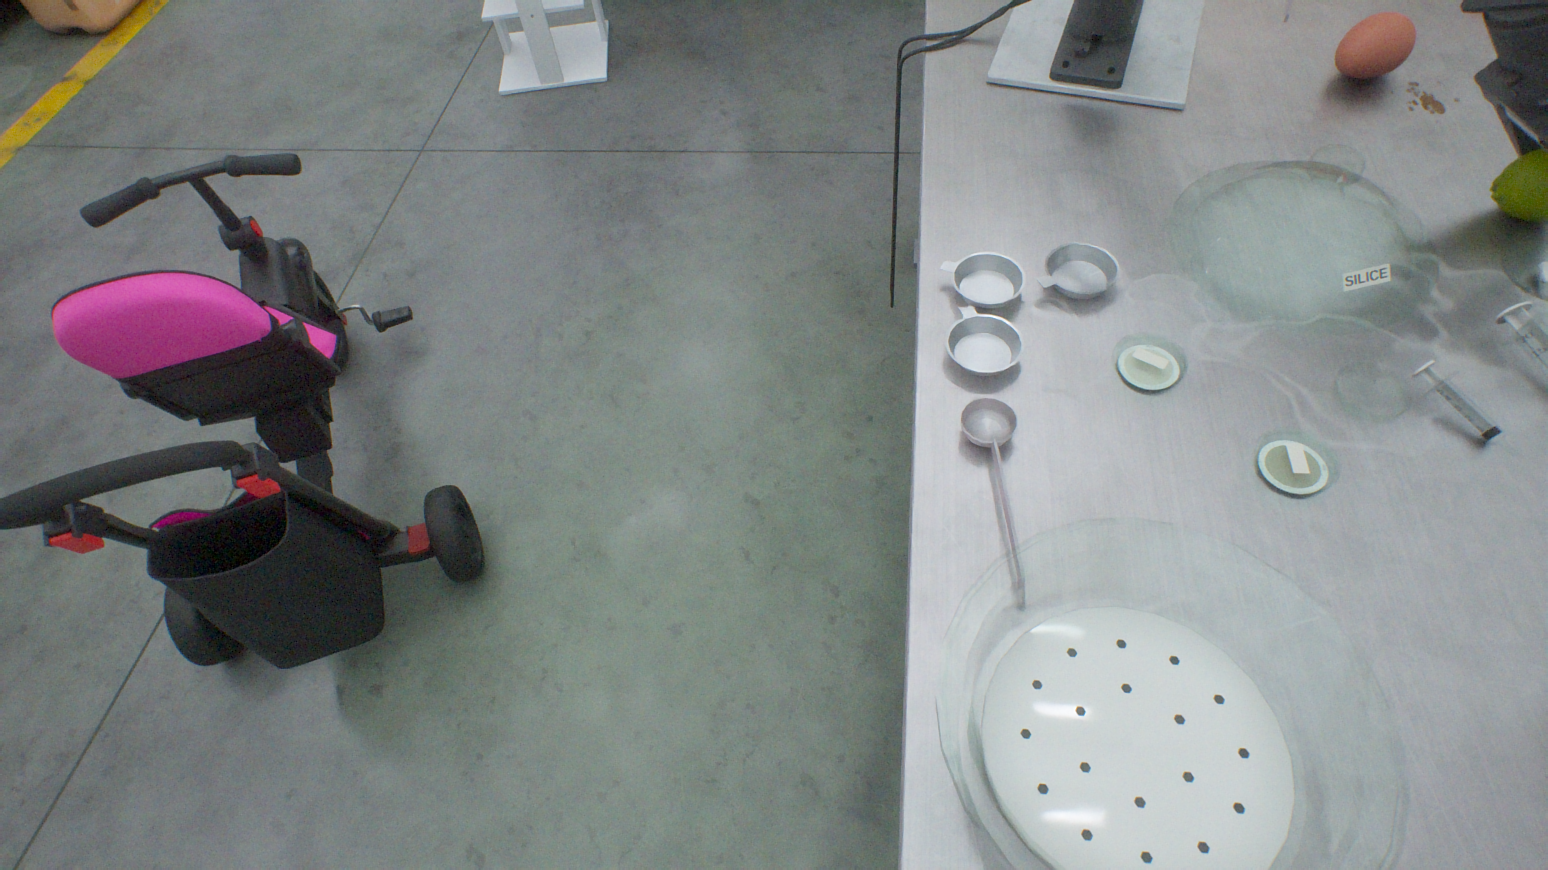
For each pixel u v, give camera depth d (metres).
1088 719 0.492
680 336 1.950
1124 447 0.685
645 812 1.362
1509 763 0.532
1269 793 0.463
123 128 2.623
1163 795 0.466
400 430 1.853
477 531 1.656
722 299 2.007
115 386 1.994
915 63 2.503
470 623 1.576
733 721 1.436
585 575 1.616
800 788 1.366
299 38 2.863
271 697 1.521
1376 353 0.719
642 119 2.445
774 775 1.381
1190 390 0.712
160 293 1.150
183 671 1.563
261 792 1.425
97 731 1.509
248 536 1.348
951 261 0.820
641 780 1.391
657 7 2.799
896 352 1.875
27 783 1.466
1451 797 0.523
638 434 1.799
